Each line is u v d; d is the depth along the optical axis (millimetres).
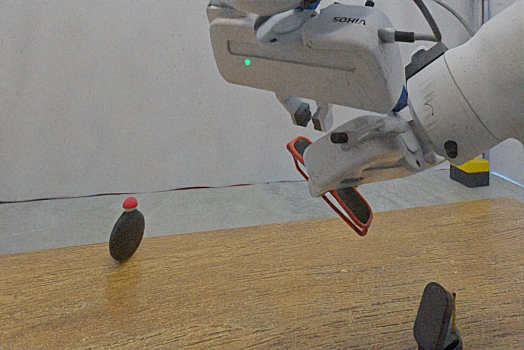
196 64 832
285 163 880
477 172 902
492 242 633
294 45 313
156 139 782
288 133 888
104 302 444
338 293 482
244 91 860
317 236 623
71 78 742
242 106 856
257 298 465
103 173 752
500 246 621
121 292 463
